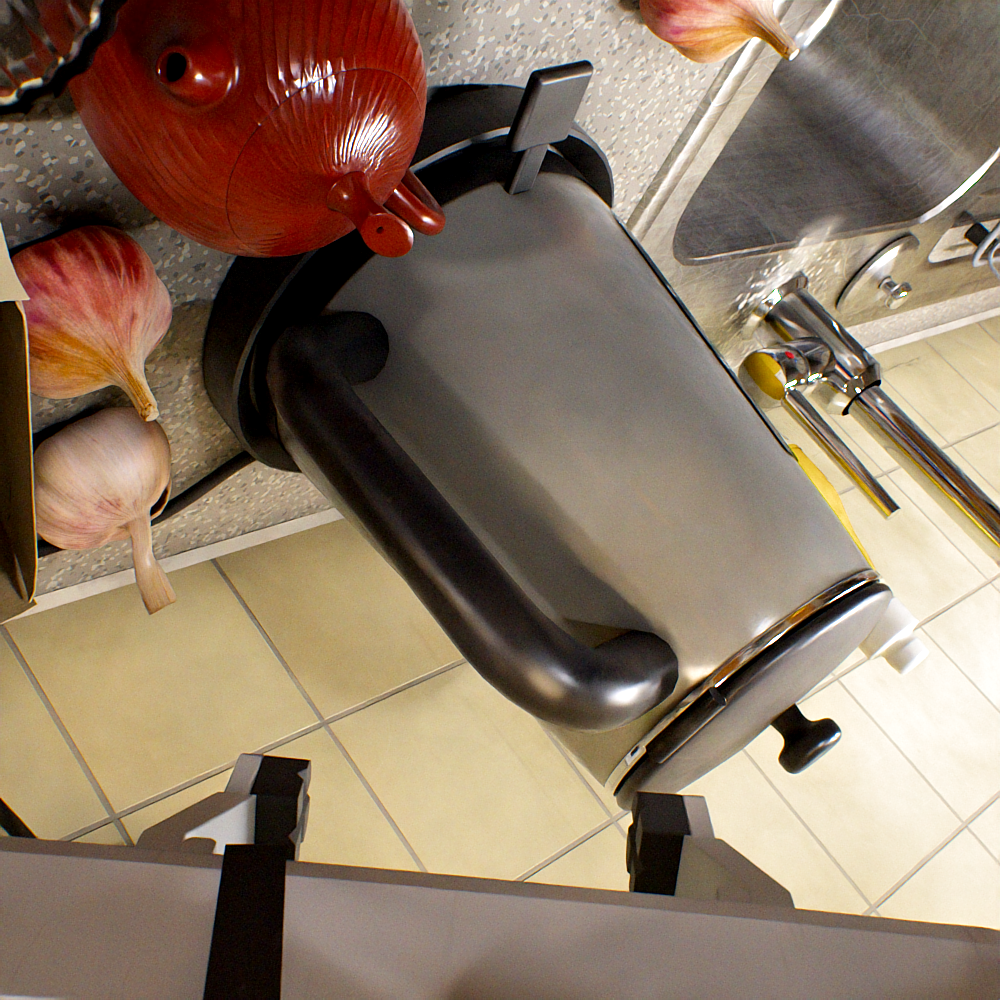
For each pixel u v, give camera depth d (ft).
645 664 1.195
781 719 1.434
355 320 1.337
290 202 0.983
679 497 1.295
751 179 2.487
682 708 1.260
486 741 1.901
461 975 0.629
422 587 1.126
